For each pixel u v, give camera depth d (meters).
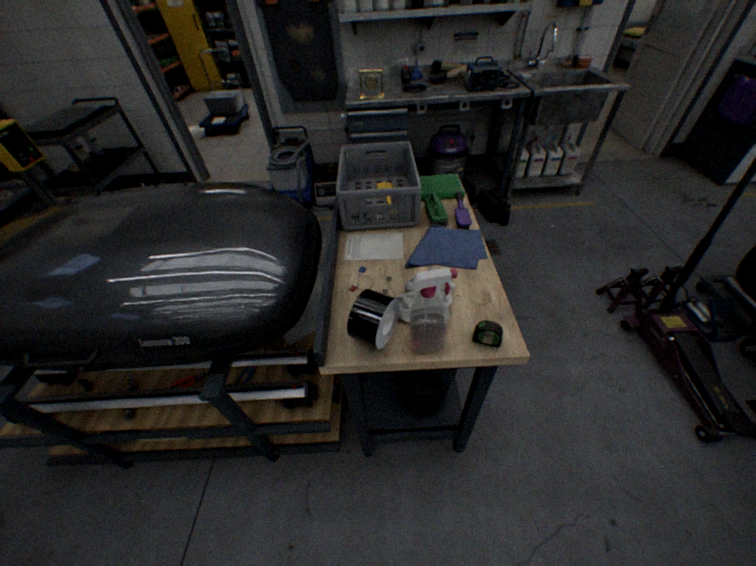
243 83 5.889
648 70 3.365
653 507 1.317
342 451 1.521
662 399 1.622
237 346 1.010
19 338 0.892
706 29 2.767
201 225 1.048
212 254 0.957
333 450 1.444
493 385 1.715
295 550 1.274
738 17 2.574
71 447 1.485
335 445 1.455
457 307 0.949
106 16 2.445
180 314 0.888
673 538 1.247
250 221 1.082
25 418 1.095
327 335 0.888
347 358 0.846
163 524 1.353
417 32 2.574
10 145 1.735
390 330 0.867
